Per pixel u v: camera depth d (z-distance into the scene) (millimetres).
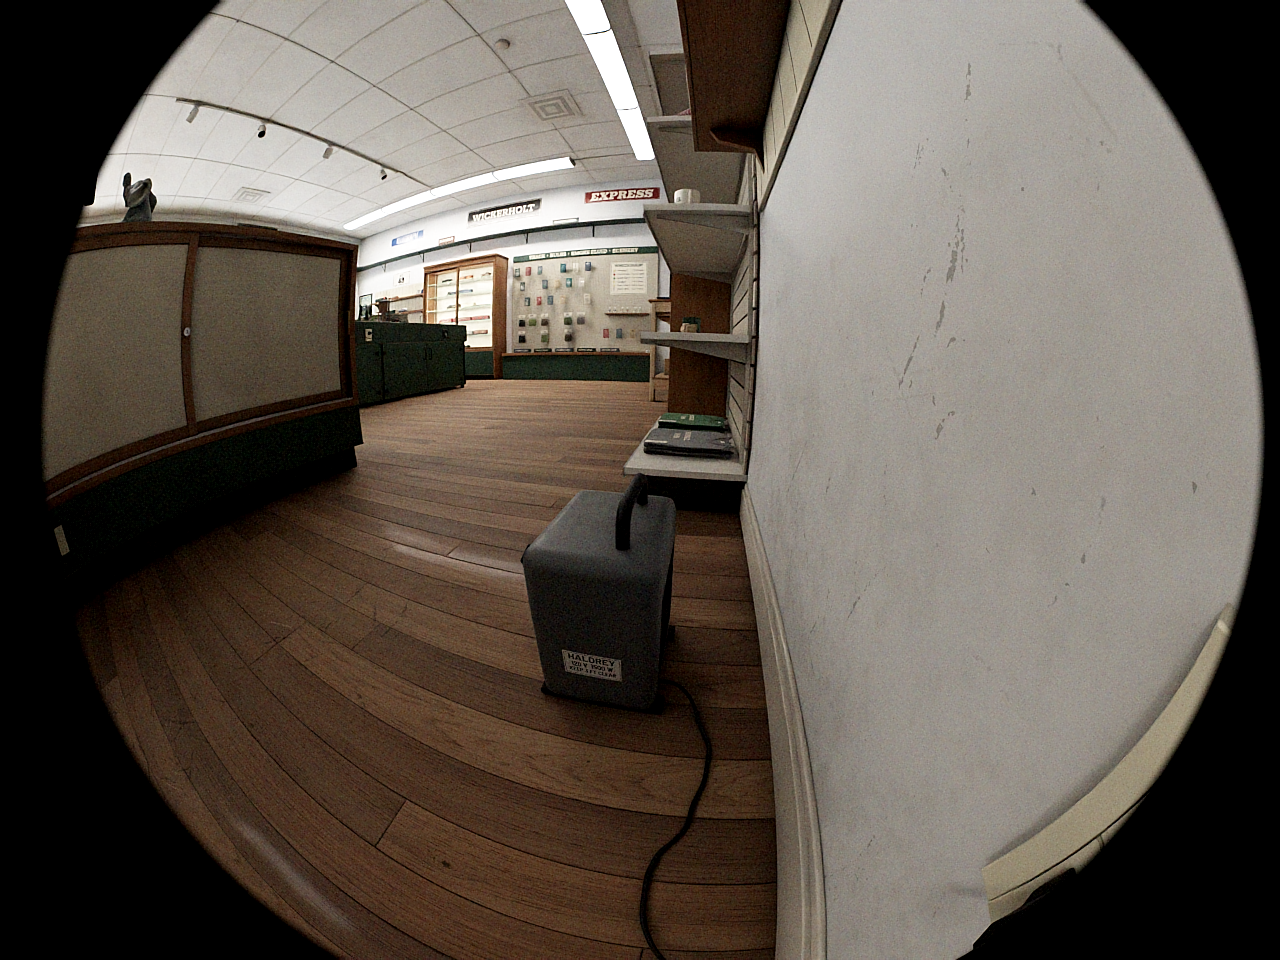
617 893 151
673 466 1059
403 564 669
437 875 125
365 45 1113
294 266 802
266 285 703
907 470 197
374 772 221
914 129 138
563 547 363
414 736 296
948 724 100
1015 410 103
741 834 218
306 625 410
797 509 460
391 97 1947
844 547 288
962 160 107
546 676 391
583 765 310
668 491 1038
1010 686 73
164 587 254
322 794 153
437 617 533
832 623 283
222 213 2188
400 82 1784
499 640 507
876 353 247
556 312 5424
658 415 2559
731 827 228
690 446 1150
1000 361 112
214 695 165
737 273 1406
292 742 195
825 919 71
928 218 153
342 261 1019
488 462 1417
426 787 231
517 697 401
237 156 1397
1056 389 79
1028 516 91
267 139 1516
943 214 138
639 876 172
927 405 177
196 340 468
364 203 4112
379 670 383
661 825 235
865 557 243
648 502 485
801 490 450
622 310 5196
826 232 345
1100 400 56
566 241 5176
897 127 156
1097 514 55
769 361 739
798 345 496
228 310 572
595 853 197
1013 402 104
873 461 249
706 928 107
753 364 944
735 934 96
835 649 263
